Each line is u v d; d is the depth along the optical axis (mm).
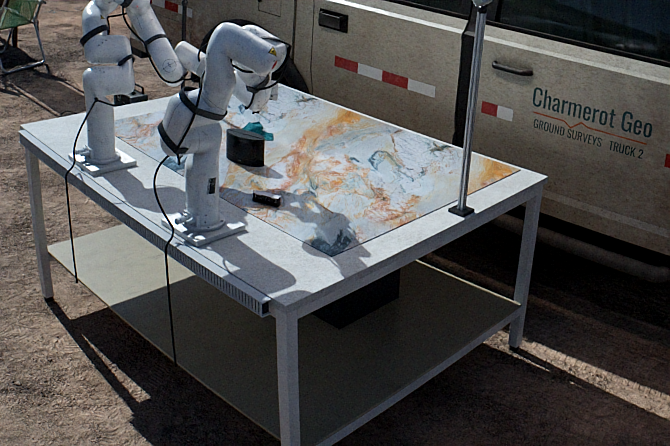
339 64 3552
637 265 2827
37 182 2519
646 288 3472
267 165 2522
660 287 3491
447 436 2312
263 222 2117
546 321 3111
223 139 2690
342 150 2760
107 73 2248
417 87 3310
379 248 2072
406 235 2174
